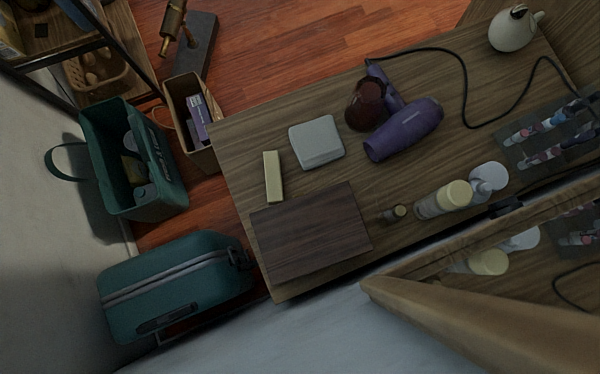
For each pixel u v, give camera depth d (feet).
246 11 5.672
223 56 5.512
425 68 2.701
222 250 3.363
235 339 1.934
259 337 1.638
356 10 5.700
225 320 3.896
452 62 2.713
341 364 0.763
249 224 2.454
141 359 3.515
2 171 3.109
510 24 2.411
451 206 1.927
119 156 4.961
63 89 4.645
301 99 2.638
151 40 5.552
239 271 3.665
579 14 2.640
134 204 4.777
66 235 3.585
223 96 5.382
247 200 2.486
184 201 4.838
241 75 5.453
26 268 2.920
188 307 2.961
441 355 0.588
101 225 4.316
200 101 4.366
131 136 4.823
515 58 2.727
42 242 3.217
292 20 5.650
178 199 4.617
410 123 2.333
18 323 2.645
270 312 2.603
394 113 2.465
